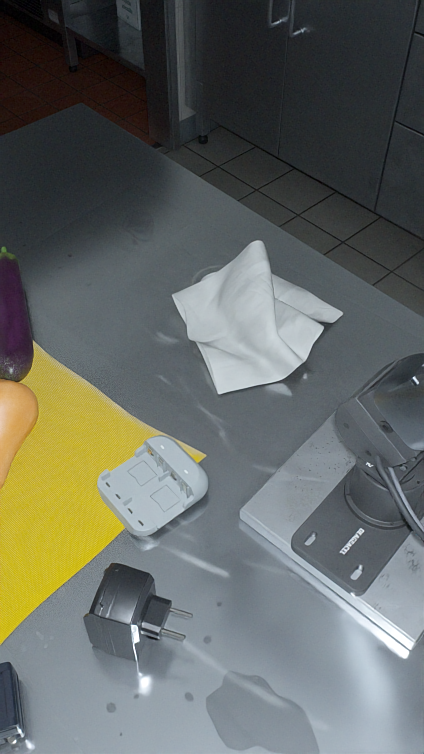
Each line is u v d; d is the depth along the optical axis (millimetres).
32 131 1112
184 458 677
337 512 643
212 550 648
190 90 2569
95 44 2860
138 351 809
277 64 2193
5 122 2839
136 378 783
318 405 759
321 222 2428
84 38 2895
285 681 574
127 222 964
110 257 916
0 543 651
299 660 585
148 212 979
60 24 2969
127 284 883
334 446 702
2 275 829
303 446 702
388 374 555
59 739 546
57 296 868
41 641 594
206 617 608
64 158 1064
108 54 2829
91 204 990
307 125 2232
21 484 692
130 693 568
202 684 572
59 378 780
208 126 2695
